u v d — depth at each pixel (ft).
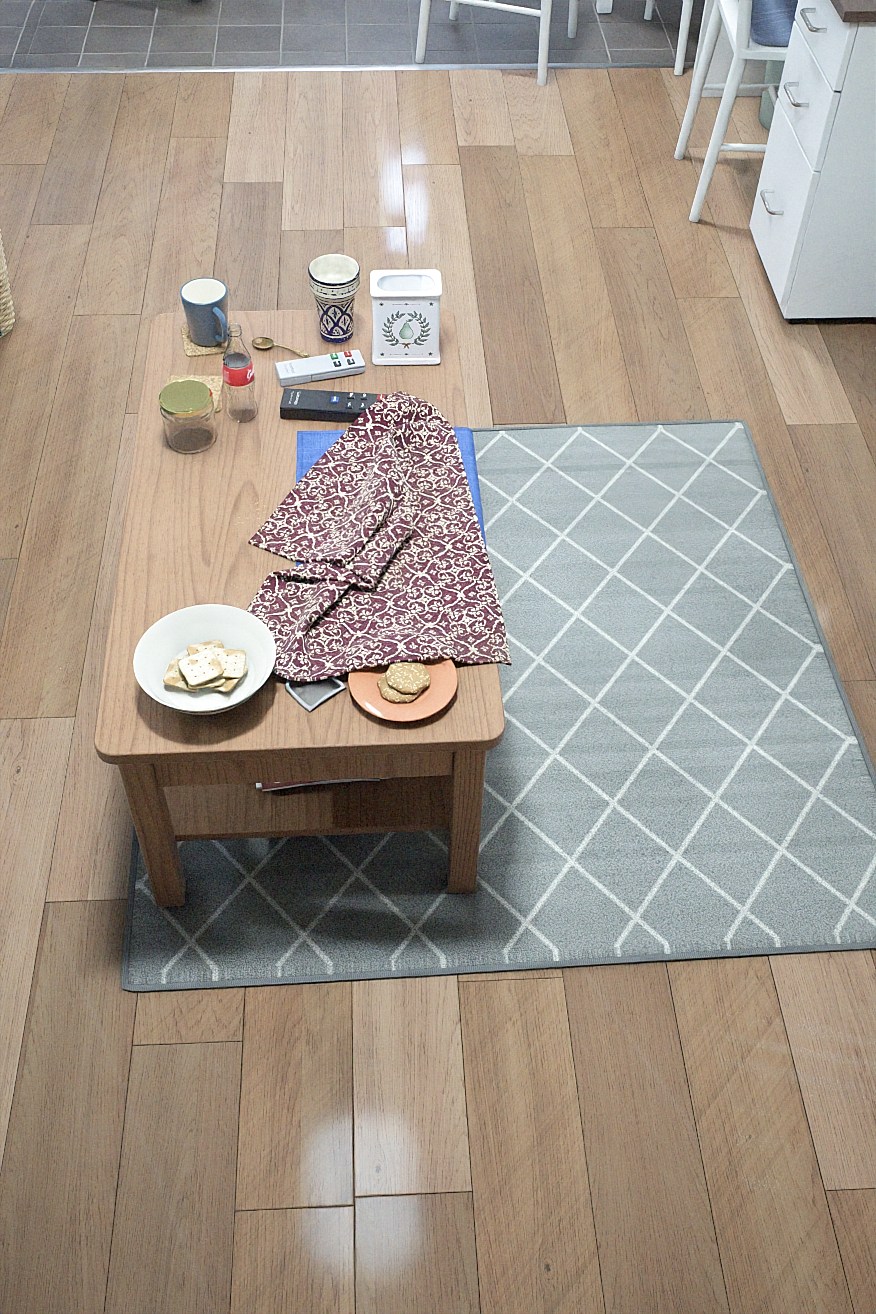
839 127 9.014
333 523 6.619
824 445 9.328
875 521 8.815
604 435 9.332
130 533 6.576
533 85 12.865
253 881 6.892
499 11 13.962
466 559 6.460
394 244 10.962
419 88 12.790
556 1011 6.456
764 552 8.578
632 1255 5.711
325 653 6.049
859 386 9.786
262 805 6.683
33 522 8.688
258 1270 5.649
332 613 6.212
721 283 10.650
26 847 7.032
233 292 10.465
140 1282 5.610
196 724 5.786
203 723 5.791
